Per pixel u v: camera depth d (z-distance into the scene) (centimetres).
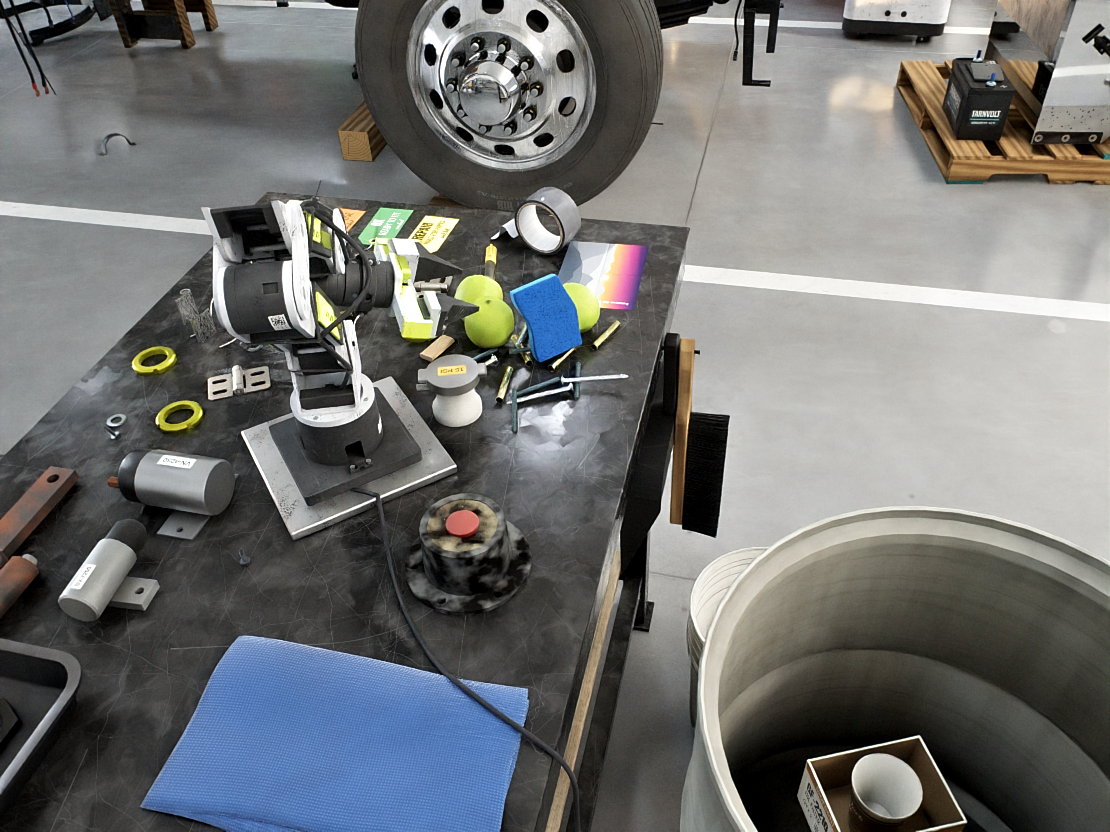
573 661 86.6
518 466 107.0
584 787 161.8
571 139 309.3
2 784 74.7
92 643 90.4
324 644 89.2
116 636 90.9
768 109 422.6
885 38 485.9
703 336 291.7
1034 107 363.7
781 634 125.2
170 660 88.5
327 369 97.4
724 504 236.4
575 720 169.7
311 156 403.7
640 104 293.9
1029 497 234.1
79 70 496.9
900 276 313.4
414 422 111.7
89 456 111.2
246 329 74.2
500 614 91.1
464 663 87.0
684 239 144.4
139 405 118.3
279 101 452.8
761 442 253.5
